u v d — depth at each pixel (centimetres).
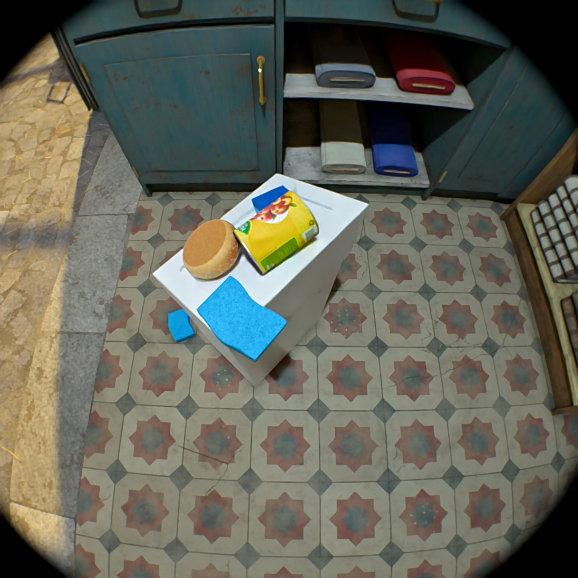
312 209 52.1
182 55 70.2
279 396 92.5
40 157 135.4
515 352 96.9
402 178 114.8
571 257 86.6
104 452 85.9
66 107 151.3
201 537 77.4
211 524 78.8
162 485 82.7
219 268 44.8
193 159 102.5
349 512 79.9
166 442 87.4
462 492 80.8
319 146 121.4
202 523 78.9
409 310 103.2
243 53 70.2
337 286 106.9
